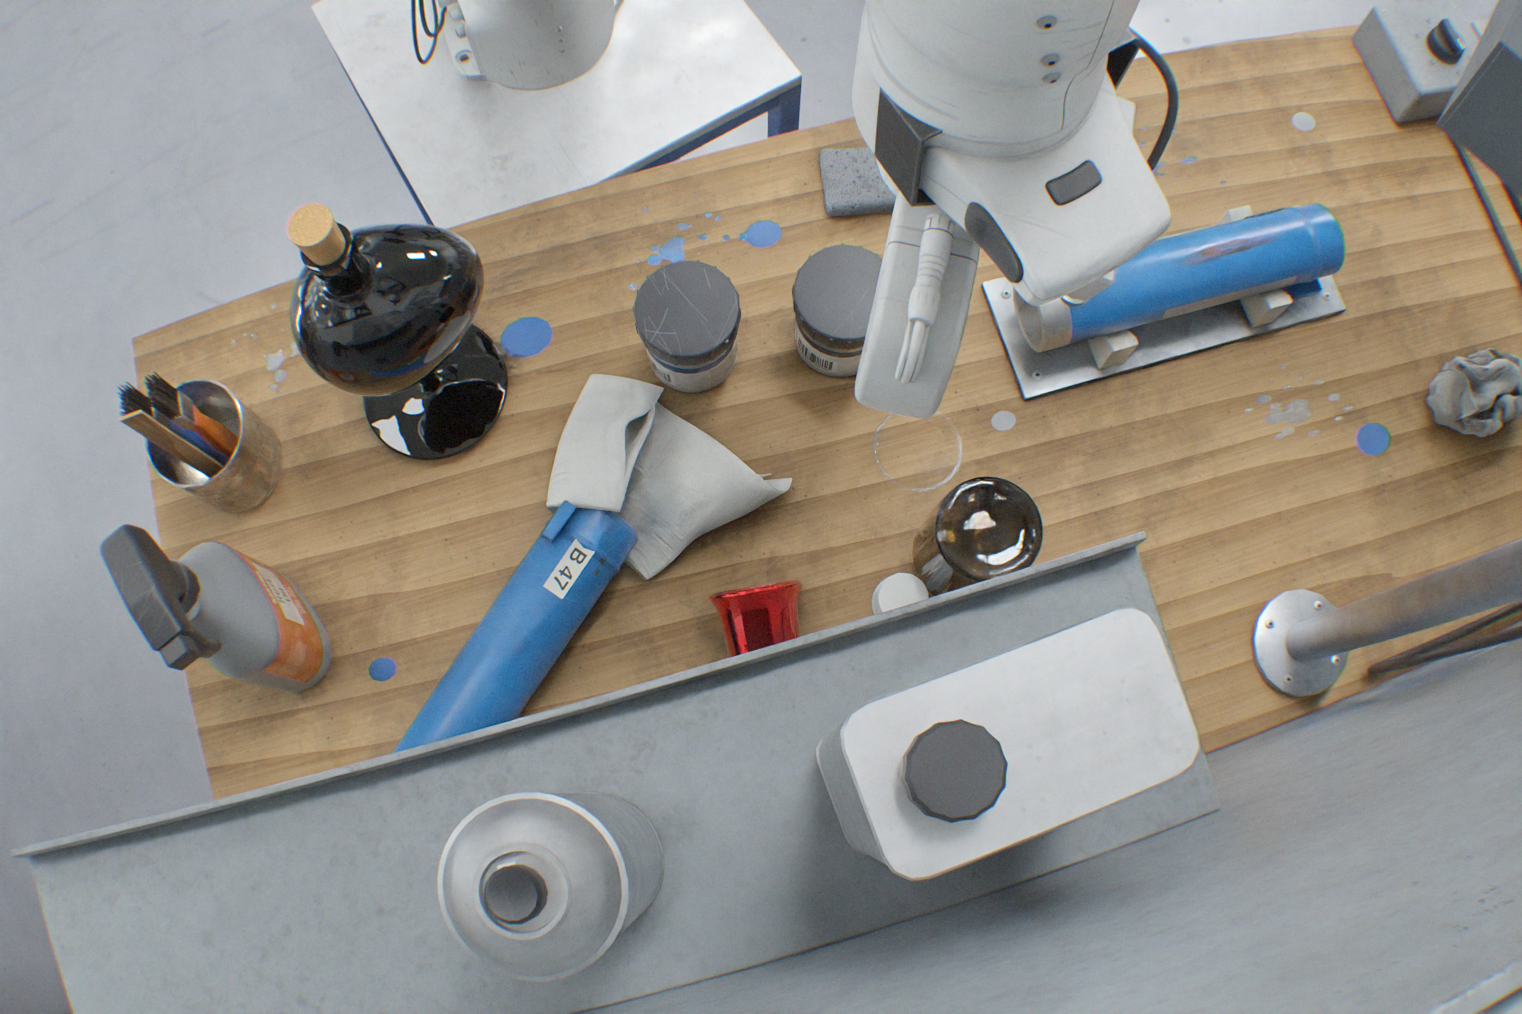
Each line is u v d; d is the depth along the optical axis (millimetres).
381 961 557
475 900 386
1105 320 903
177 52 2050
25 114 2031
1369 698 841
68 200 1985
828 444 956
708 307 882
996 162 424
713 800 575
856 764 408
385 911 562
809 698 586
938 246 465
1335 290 980
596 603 929
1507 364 941
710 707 585
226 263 1953
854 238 993
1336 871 340
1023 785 406
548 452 954
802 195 1001
